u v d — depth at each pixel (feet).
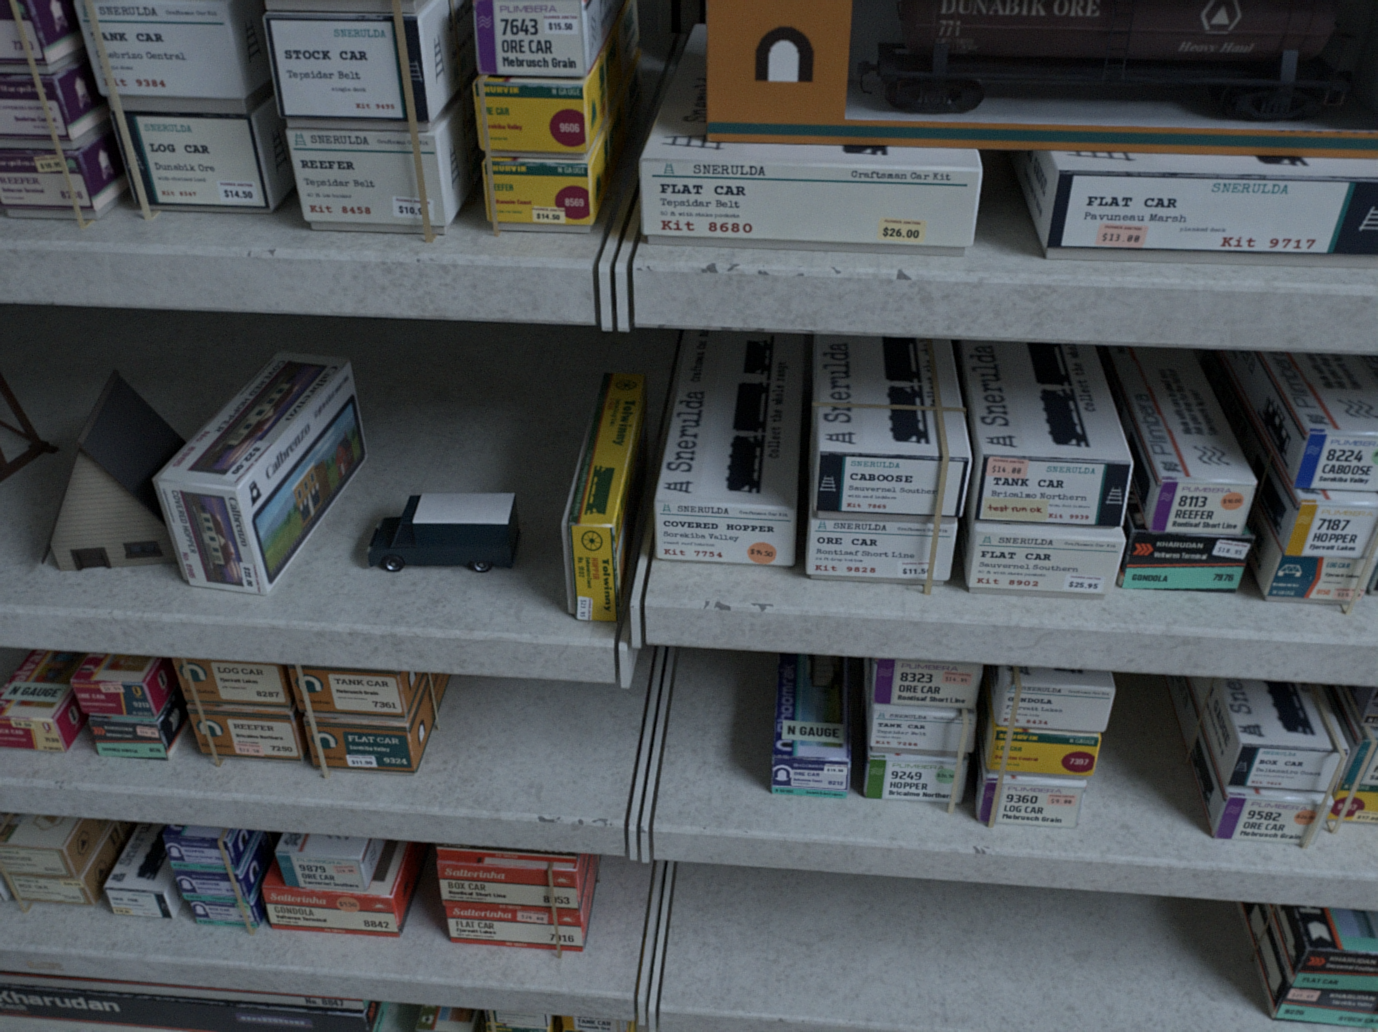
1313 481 1.375
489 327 2.187
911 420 1.434
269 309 1.290
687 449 1.565
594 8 1.204
